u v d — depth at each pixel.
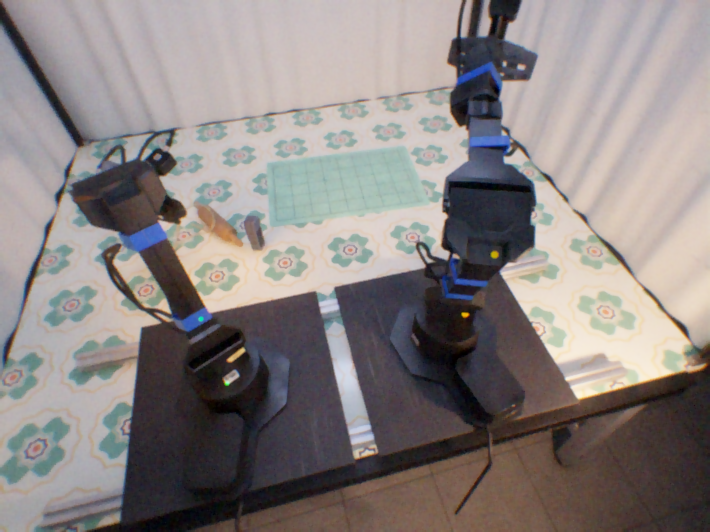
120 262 1.071
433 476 1.374
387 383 0.797
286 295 0.987
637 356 0.859
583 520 1.281
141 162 0.551
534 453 1.411
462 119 0.624
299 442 0.731
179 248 1.098
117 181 0.511
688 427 1.452
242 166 1.326
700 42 0.744
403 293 0.935
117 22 1.212
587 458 1.396
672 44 0.796
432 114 1.497
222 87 1.420
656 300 1.801
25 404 0.829
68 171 1.703
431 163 1.307
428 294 0.729
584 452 1.273
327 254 1.069
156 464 0.714
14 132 1.115
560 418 0.784
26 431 0.794
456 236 0.458
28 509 0.707
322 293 0.988
